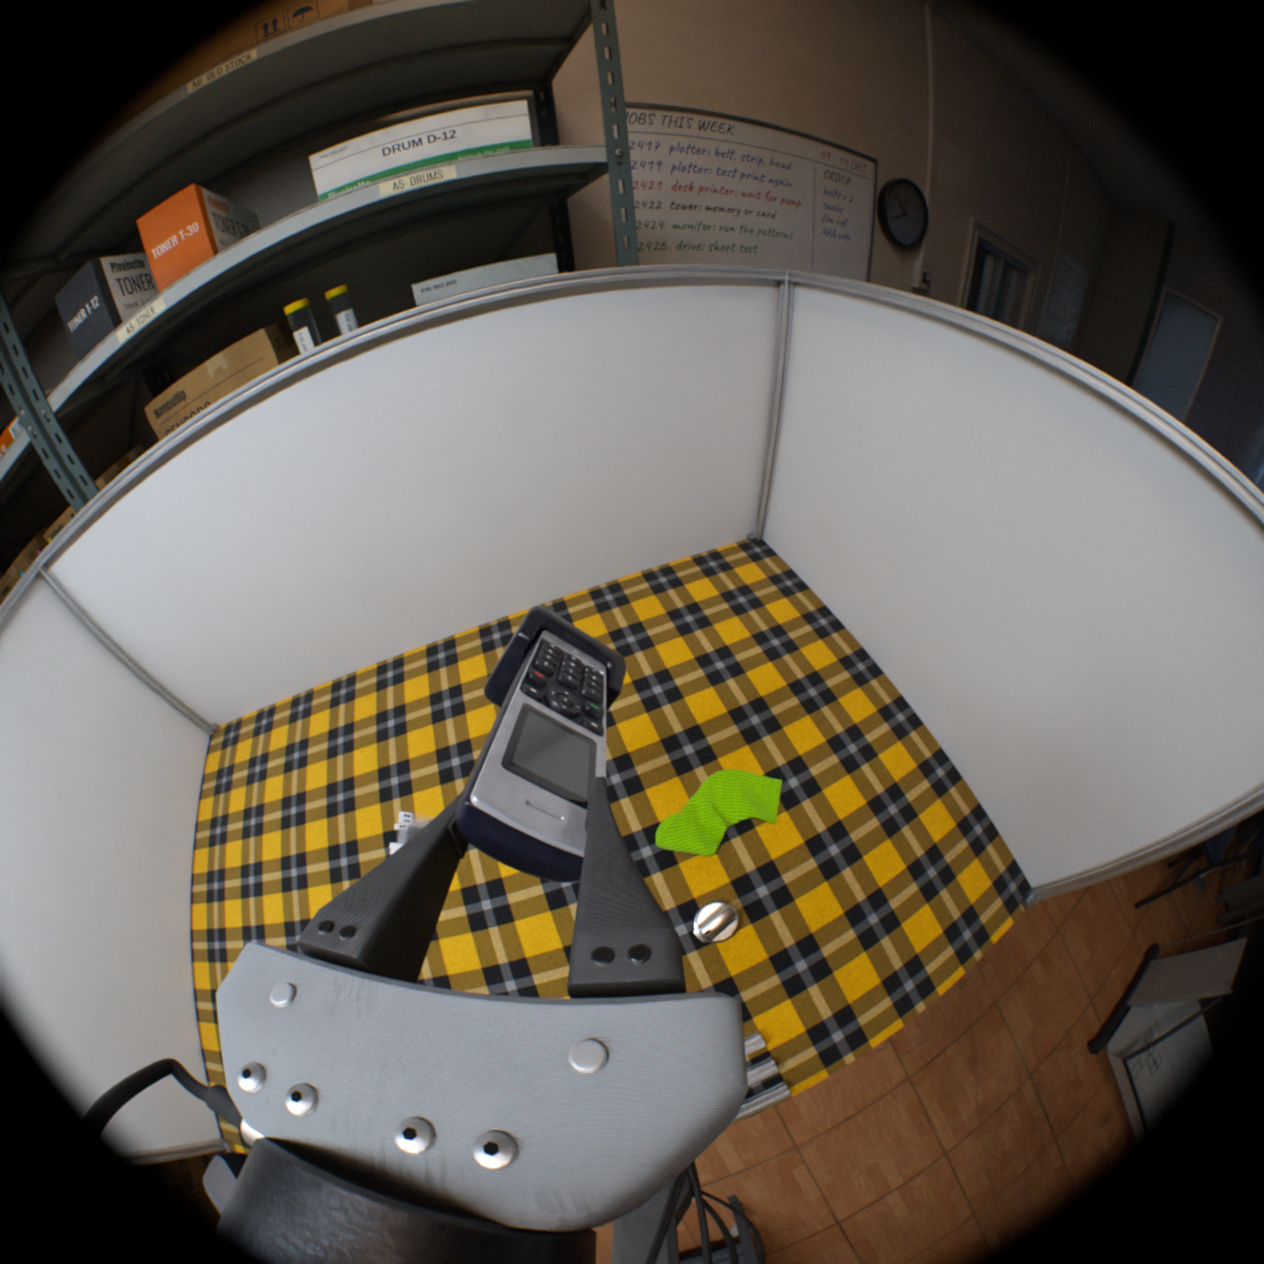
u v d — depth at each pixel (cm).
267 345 47.9
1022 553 35.7
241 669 65.2
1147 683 21.3
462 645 81.9
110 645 42.3
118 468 44.9
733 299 53.1
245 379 49.9
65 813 22.6
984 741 48.1
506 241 68.9
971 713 50.0
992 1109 38.0
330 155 23.1
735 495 85.2
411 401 49.0
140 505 35.1
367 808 59.5
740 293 52.5
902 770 56.7
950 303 109.8
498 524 70.0
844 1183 37.4
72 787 25.9
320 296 60.3
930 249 89.6
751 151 60.2
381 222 47.5
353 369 42.0
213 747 67.3
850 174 66.1
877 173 66.0
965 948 36.1
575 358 53.7
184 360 49.5
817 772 58.9
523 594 83.8
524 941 46.2
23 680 19.9
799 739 63.0
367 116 30.8
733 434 73.5
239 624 58.8
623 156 35.5
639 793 60.0
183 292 23.9
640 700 70.6
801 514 78.5
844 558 70.7
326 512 54.5
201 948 37.3
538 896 50.5
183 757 58.0
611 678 26.4
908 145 55.6
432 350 45.1
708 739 64.8
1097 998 46.1
